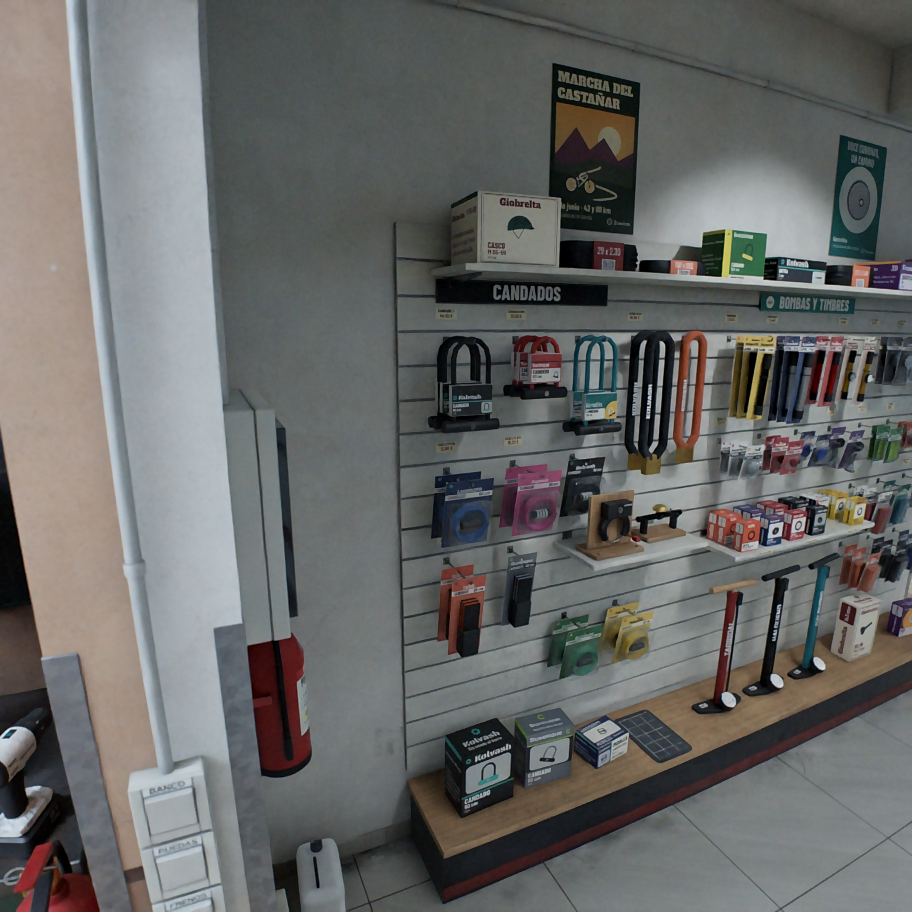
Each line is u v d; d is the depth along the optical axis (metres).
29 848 0.984
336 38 1.460
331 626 1.801
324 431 1.666
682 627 2.456
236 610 0.656
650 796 2.152
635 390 1.977
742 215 2.146
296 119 1.464
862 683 2.655
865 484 2.816
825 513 2.387
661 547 2.005
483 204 1.472
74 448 0.556
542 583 2.087
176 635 0.633
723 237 1.888
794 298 2.322
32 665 1.469
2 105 0.475
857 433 2.475
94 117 0.506
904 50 2.278
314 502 1.697
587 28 1.736
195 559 0.626
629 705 2.448
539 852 1.959
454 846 1.761
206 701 0.663
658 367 2.002
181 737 0.659
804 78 2.141
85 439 0.558
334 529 1.740
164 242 0.551
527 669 2.144
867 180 2.399
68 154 0.504
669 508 2.273
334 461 1.697
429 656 1.953
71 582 0.578
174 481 0.601
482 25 1.605
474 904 1.833
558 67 1.722
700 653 2.544
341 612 1.805
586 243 1.670
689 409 2.209
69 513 0.565
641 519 2.056
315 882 1.671
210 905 0.675
